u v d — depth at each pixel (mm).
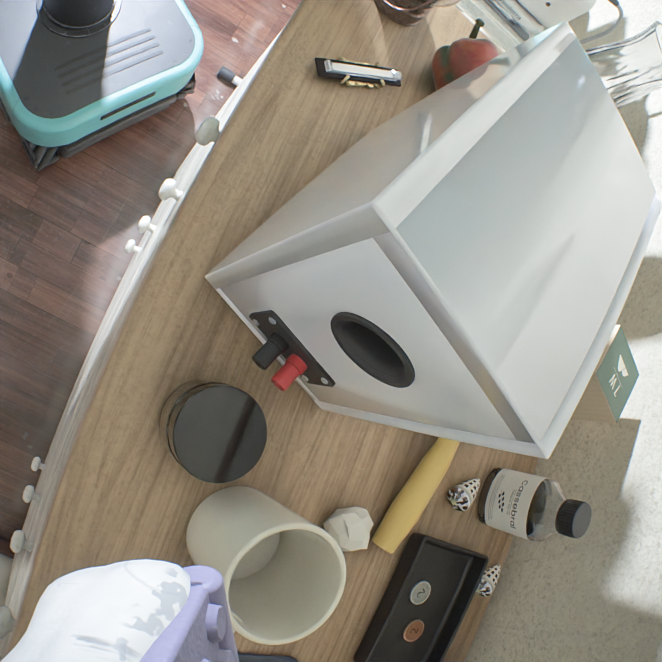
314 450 379
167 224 584
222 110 796
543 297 202
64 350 1064
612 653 335
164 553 314
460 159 182
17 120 835
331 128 404
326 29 408
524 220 198
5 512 954
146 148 1185
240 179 361
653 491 387
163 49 975
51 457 759
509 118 199
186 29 1003
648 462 405
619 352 403
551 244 207
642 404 439
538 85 214
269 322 306
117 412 308
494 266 187
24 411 1005
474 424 223
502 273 189
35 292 1036
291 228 236
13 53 807
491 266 186
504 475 453
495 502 441
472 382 198
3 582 778
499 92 198
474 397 205
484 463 471
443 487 442
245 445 300
